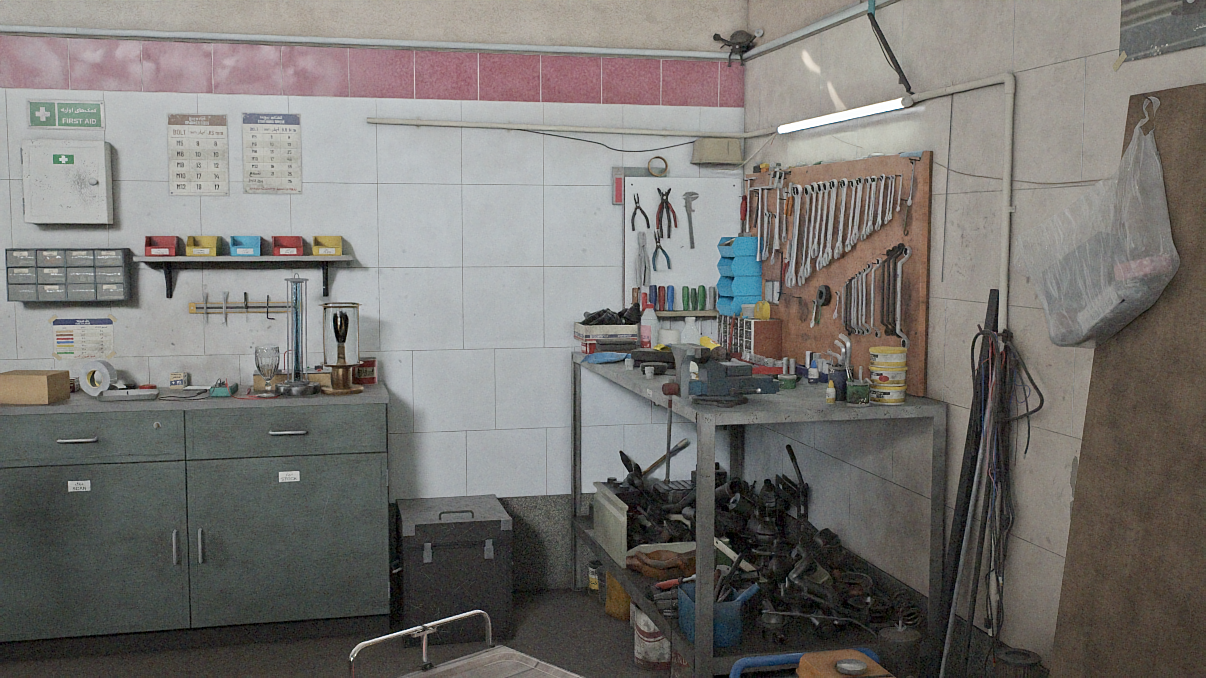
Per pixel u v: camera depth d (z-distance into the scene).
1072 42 2.799
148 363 4.482
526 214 4.767
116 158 4.392
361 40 4.540
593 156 4.810
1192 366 2.324
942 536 3.405
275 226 4.546
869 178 3.755
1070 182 2.810
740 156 4.838
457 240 4.712
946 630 3.298
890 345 3.658
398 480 4.742
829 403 3.361
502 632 4.306
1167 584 2.335
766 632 3.404
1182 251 2.381
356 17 4.558
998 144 3.111
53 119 4.328
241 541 4.172
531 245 4.783
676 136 4.884
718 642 3.347
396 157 4.629
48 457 4.002
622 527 4.129
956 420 3.344
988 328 3.126
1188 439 2.316
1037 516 2.975
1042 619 2.962
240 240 4.508
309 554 4.232
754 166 4.765
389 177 4.629
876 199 3.730
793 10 4.449
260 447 4.161
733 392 3.345
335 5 4.537
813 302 4.193
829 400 3.360
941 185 3.398
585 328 4.641
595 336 4.652
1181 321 2.365
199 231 4.483
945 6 3.358
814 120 4.132
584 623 4.496
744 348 4.568
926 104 3.473
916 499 3.579
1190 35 2.418
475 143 4.695
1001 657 2.803
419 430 4.744
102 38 4.339
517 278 4.782
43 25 4.306
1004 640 3.130
